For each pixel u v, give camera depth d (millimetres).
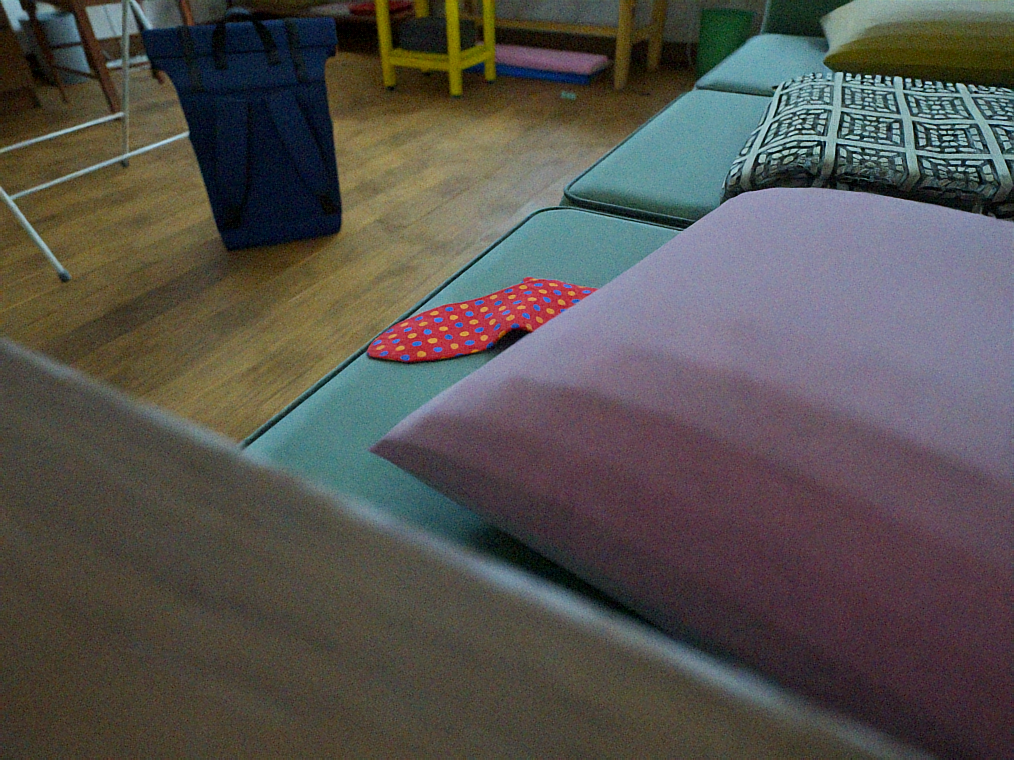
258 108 1373
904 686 191
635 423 250
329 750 93
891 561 200
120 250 1542
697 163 737
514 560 305
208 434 150
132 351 1202
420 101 2595
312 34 1386
